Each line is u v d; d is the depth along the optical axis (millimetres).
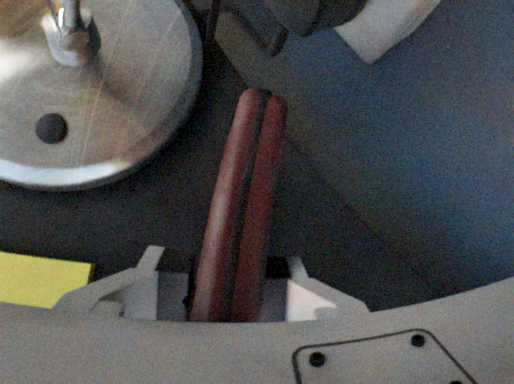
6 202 84
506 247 191
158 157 147
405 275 169
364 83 217
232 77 211
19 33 120
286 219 163
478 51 161
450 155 193
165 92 160
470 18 158
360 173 258
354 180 268
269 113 98
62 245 89
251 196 76
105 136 124
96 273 90
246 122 91
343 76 227
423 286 168
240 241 66
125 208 118
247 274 61
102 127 125
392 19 129
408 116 203
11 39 116
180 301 54
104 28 157
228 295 54
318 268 150
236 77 213
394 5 126
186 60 182
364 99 222
